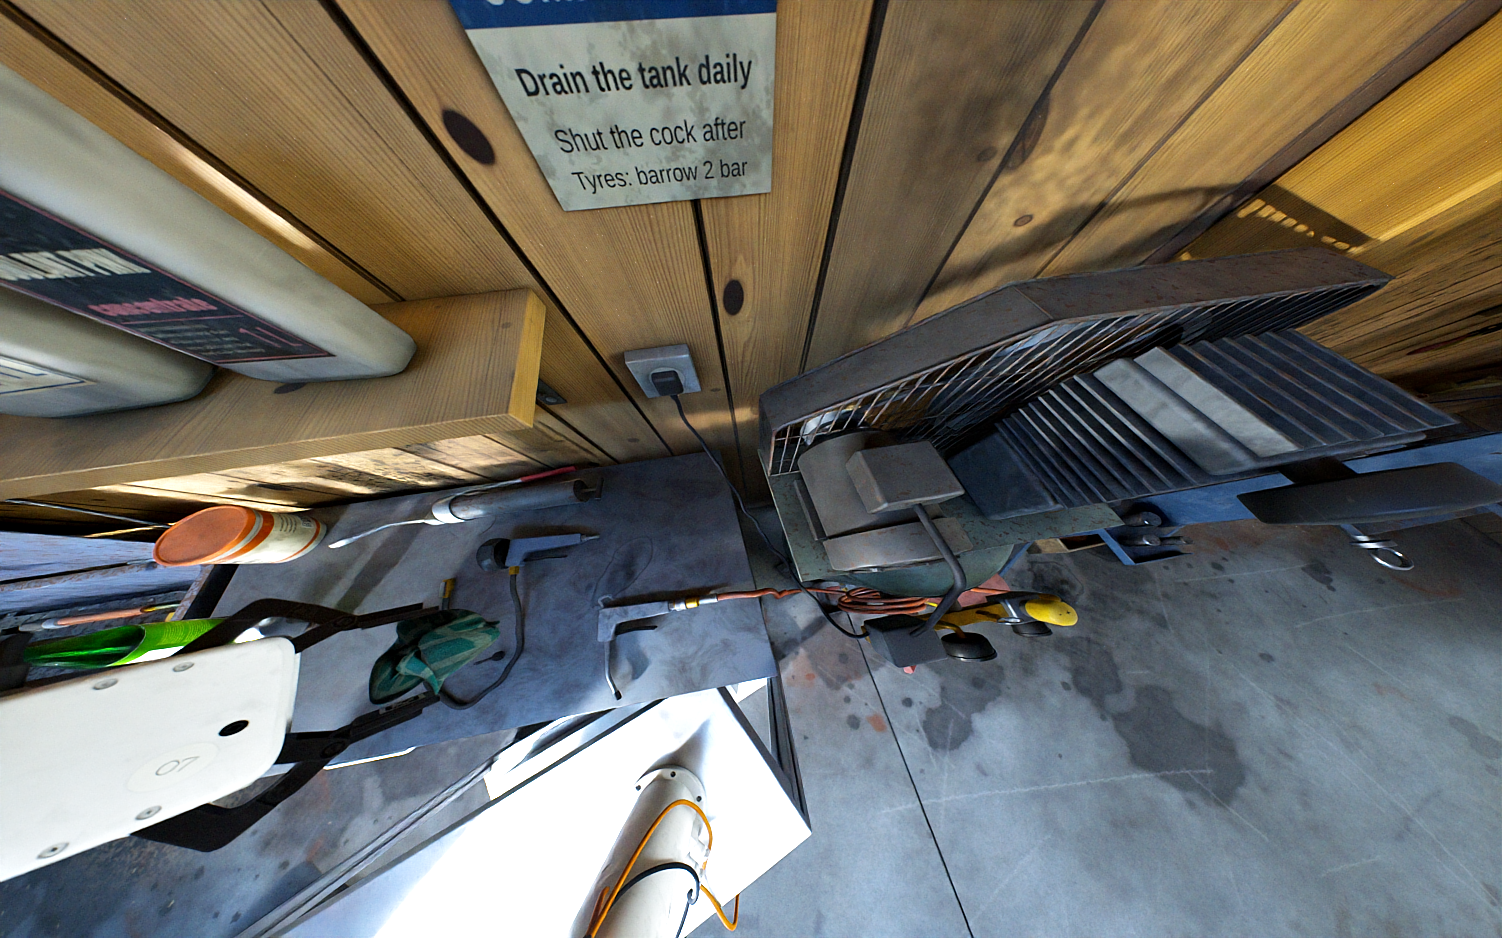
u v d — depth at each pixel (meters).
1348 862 0.907
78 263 0.133
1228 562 1.335
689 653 0.481
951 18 0.176
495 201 0.221
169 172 0.183
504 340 0.246
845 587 1.139
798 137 0.216
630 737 0.479
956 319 0.268
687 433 0.621
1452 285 0.564
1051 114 0.227
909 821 0.966
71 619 0.642
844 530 0.323
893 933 0.858
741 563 0.548
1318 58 0.221
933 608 1.267
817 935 0.859
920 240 0.304
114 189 0.123
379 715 0.200
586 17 0.155
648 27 0.161
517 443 0.550
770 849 0.418
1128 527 0.703
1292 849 0.922
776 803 0.440
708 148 0.210
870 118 0.212
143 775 0.140
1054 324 0.228
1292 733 1.052
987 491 0.430
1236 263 0.262
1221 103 0.237
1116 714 1.086
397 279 0.261
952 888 0.897
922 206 0.273
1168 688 1.120
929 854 0.930
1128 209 0.310
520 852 0.421
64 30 0.139
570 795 0.448
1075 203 0.295
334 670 0.479
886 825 0.962
